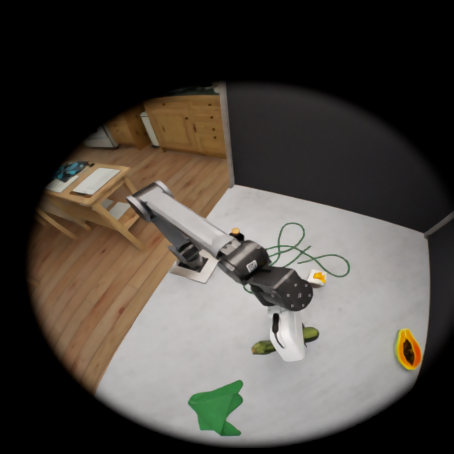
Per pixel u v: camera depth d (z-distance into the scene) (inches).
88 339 52.05
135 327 26.15
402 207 30.77
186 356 24.37
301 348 12.37
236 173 36.97
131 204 15.08
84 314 55.80
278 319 12.51
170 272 29.92
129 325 54.49
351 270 30.27
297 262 30.73
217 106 64.14
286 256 31.59
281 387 22.49
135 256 66.01
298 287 11.02
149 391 22.07
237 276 11.65
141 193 14.78
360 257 31.41
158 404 21.30
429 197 26.58
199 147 86.85
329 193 34.13
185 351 24.68
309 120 23.02
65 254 66.85
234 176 37.91
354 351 24.39
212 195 80.13
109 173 44.07
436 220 29.93
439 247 29.24
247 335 25.70
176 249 24.01
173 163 92.44
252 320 26.67
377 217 35.19
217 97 58.76
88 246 68.43
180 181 85.09
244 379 23.02
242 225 34.79
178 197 79.89
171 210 13.86
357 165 26.96
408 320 26.14
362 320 26.41
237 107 24.10
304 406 21.27
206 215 74.72
